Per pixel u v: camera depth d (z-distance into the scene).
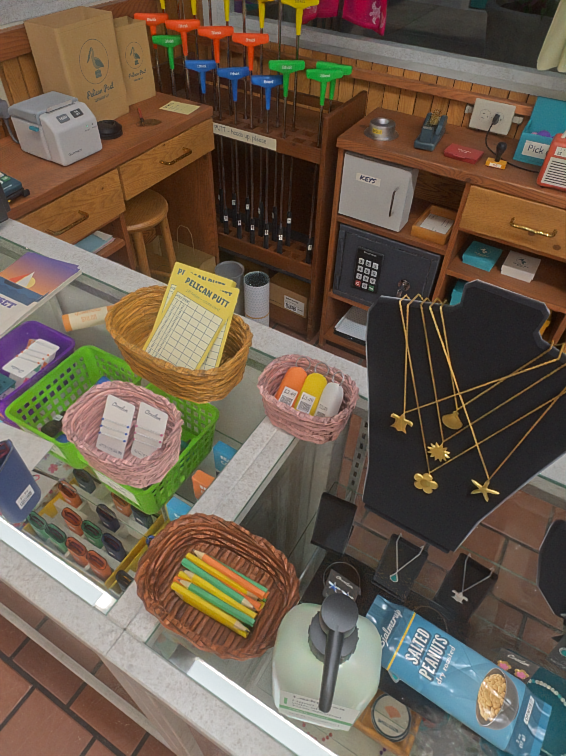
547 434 0.430
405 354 0.458
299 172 2.009
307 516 1.043
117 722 1.243
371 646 0.367
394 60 1.661
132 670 0.467
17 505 0.544
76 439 0.561
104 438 0.619
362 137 1.534
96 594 0.556
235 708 0.488
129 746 1.212
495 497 0.487
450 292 1.884
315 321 2.139
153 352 0.709
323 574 0.914
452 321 0.428
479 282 0.406
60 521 1.212
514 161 1.450
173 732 0.675
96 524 1.165
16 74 1.430
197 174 1.860
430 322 0.439
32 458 0.617
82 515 1.179
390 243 1.686
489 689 0.443
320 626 0.353
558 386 0.407
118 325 0.710
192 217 2.009
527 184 1.357
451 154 1.444
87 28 1.379
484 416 0.453
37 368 0.981
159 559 0.512
